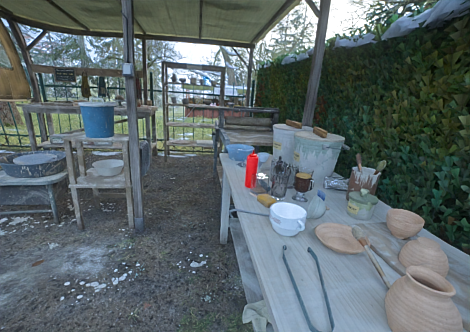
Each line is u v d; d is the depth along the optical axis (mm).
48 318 1262
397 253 728
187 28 3502
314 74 1819
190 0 2519
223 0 2471
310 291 588
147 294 1461
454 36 1025
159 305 1392
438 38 1116
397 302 460
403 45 1247
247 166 1166
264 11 2712
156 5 2640
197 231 2141
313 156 1275
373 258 666
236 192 1129
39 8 3127
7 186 1952
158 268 1681
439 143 1097
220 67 3653
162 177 3345
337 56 1913
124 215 2321
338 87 1862
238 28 3349
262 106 3964
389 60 1374
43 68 3689
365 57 1615
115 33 3675
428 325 429
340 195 1183
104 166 2253
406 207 1205
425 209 1106
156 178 3294
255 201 1049
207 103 3969
